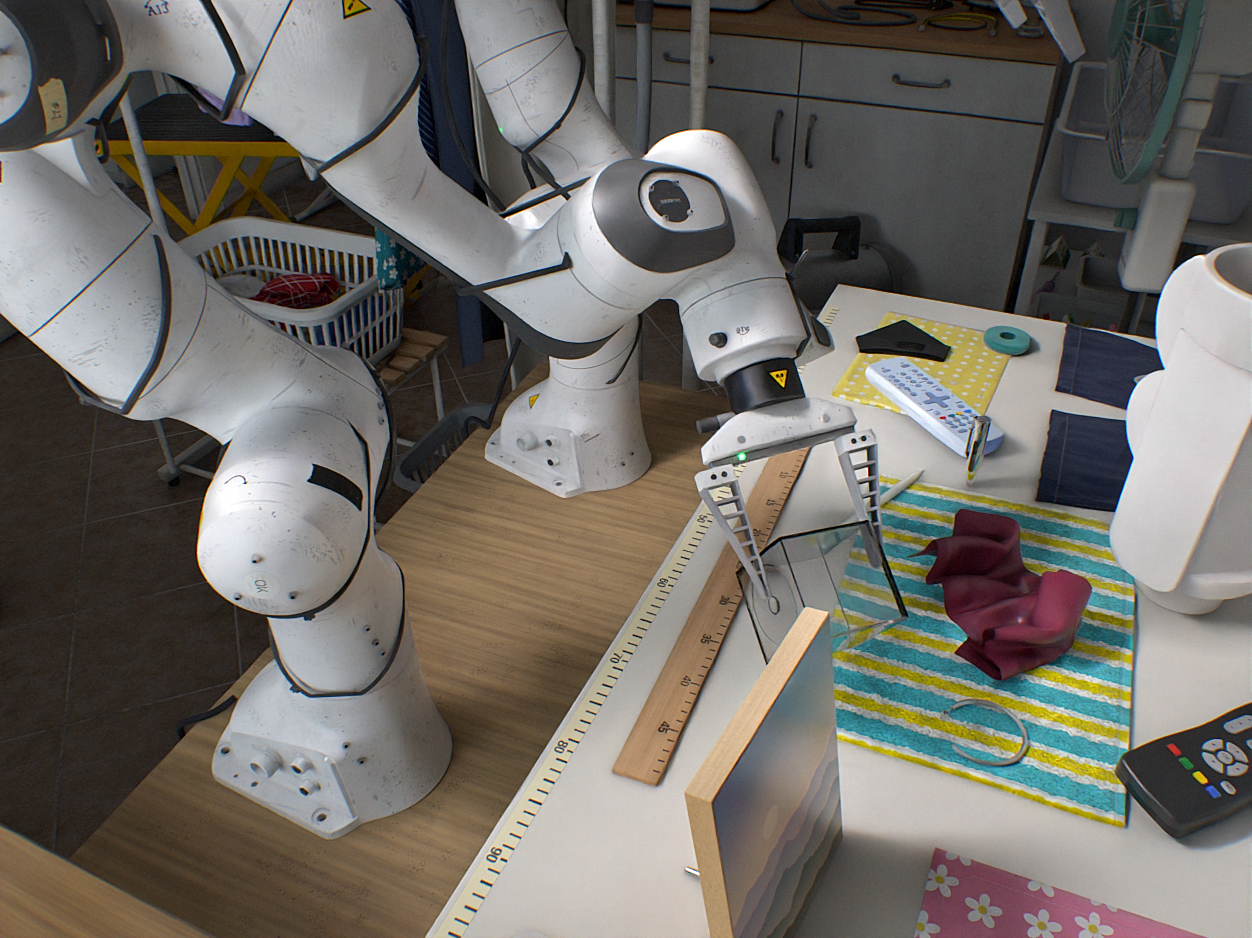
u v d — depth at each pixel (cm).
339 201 392.5
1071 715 75.5
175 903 81.0
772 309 70.6
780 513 96.9
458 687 100.2
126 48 54.5
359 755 83.8
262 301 206.9
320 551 64.0
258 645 194.2
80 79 51.4
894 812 69.3
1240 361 69.5
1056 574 80.3
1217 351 70.8
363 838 86.0
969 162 253.6
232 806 88.8
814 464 103.8
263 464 65.1
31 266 58.1
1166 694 77.5
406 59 60.0
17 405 269.7
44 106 50.6
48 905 70.4
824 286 253.9
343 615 74.4
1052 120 289.8
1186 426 75.3
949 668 79.7
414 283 300.5
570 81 104.7
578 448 123.2
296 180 413.9
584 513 123.1
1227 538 77.4
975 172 254.3
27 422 262.4
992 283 268.2
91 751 173.2
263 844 85.6
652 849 67.3
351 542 67.1
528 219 103.0
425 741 88.7
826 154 267.9
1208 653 81.0
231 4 53.8
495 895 64.6
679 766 72.9
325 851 85.0
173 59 56.0
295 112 58.2
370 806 86.7
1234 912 62.4
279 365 70.2
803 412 72.2
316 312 188.1
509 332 162.5
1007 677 77.2
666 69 273.4
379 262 170.6
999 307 271.0
